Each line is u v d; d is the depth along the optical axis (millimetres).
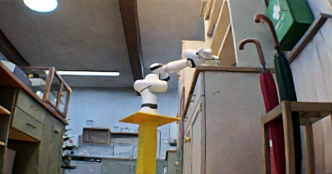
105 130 6479
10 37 4773
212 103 1482
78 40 4928
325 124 1106
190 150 1855
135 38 4461
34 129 2186
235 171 1312
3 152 1698
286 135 870
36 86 2629
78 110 6779
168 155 4459
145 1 3877
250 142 1383
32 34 4703
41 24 4409
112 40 4926
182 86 2754
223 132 1408
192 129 1882
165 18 4271
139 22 4388
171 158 4436
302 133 1327
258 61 1607
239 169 1316
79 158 5643
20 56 5432
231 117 1446
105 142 6205
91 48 5206
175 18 4263
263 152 1040
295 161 856
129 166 5595
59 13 4131
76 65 5909
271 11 1570
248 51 1639
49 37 4816
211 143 1381
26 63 5737
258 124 1428
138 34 4475
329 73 1100
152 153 2097
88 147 6329
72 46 5135
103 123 6638
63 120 2859
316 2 1254
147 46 5108
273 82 1134
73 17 4247
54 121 2662
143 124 2195
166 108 6840
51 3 2864
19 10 3991
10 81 1839
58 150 2767
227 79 1549
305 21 1276
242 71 1568
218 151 1361
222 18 2192
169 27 4506
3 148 1712
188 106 2188
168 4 3934
